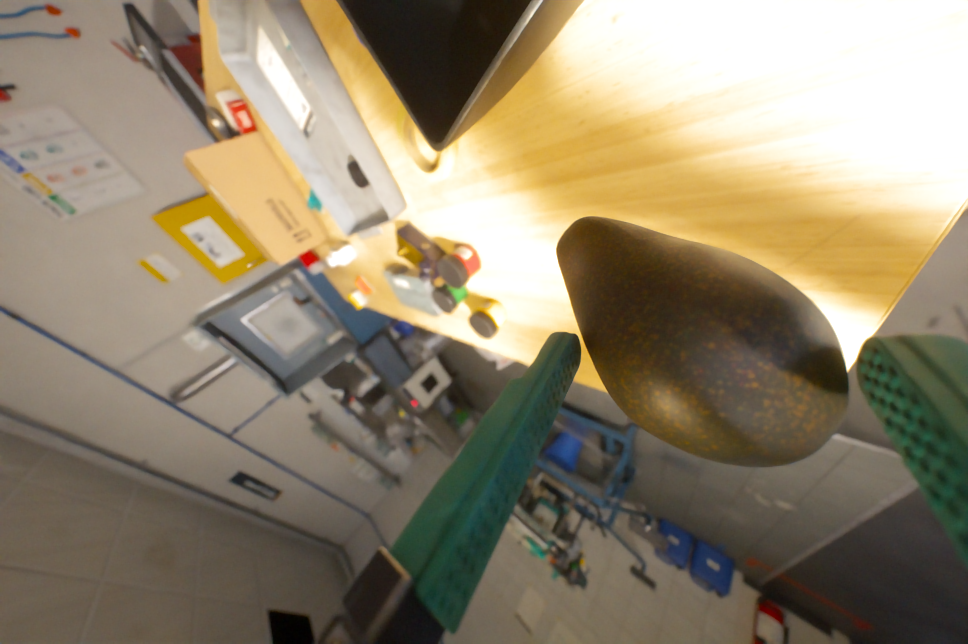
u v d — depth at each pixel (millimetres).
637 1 190
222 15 445
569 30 222
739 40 174
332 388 3280
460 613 56
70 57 1697
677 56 195
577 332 457
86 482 1938
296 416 3061
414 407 3470
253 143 762
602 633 2399
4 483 1577
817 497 1350
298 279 2393
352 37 363
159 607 1689
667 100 212
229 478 2728
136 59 1866
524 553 3030
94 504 1865
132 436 2203
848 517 1311
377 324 2847
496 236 432
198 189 2190
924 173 163
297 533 3218
